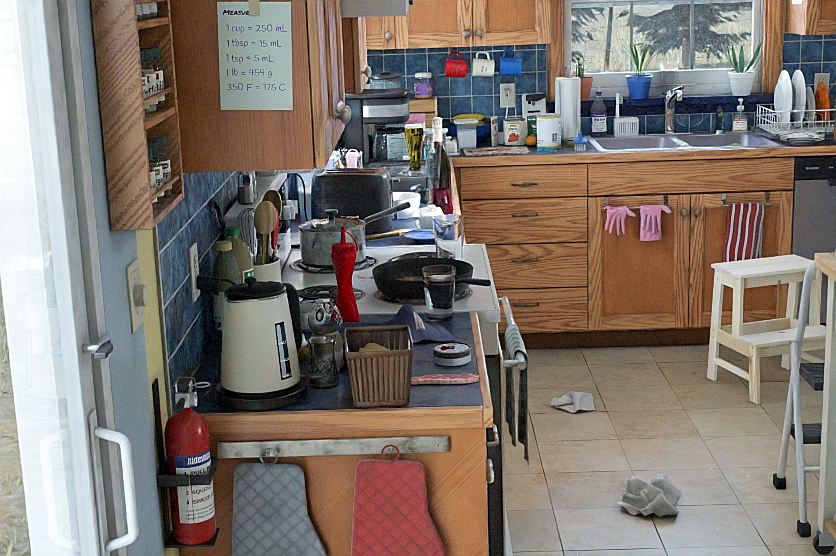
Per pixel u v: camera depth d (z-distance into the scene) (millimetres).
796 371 3923
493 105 6115
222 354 2460
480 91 6099
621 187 5603
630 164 5579
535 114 6013
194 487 2304
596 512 4105
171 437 2286
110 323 2001
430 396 2470
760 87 6138
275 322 2421
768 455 4526
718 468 4426
